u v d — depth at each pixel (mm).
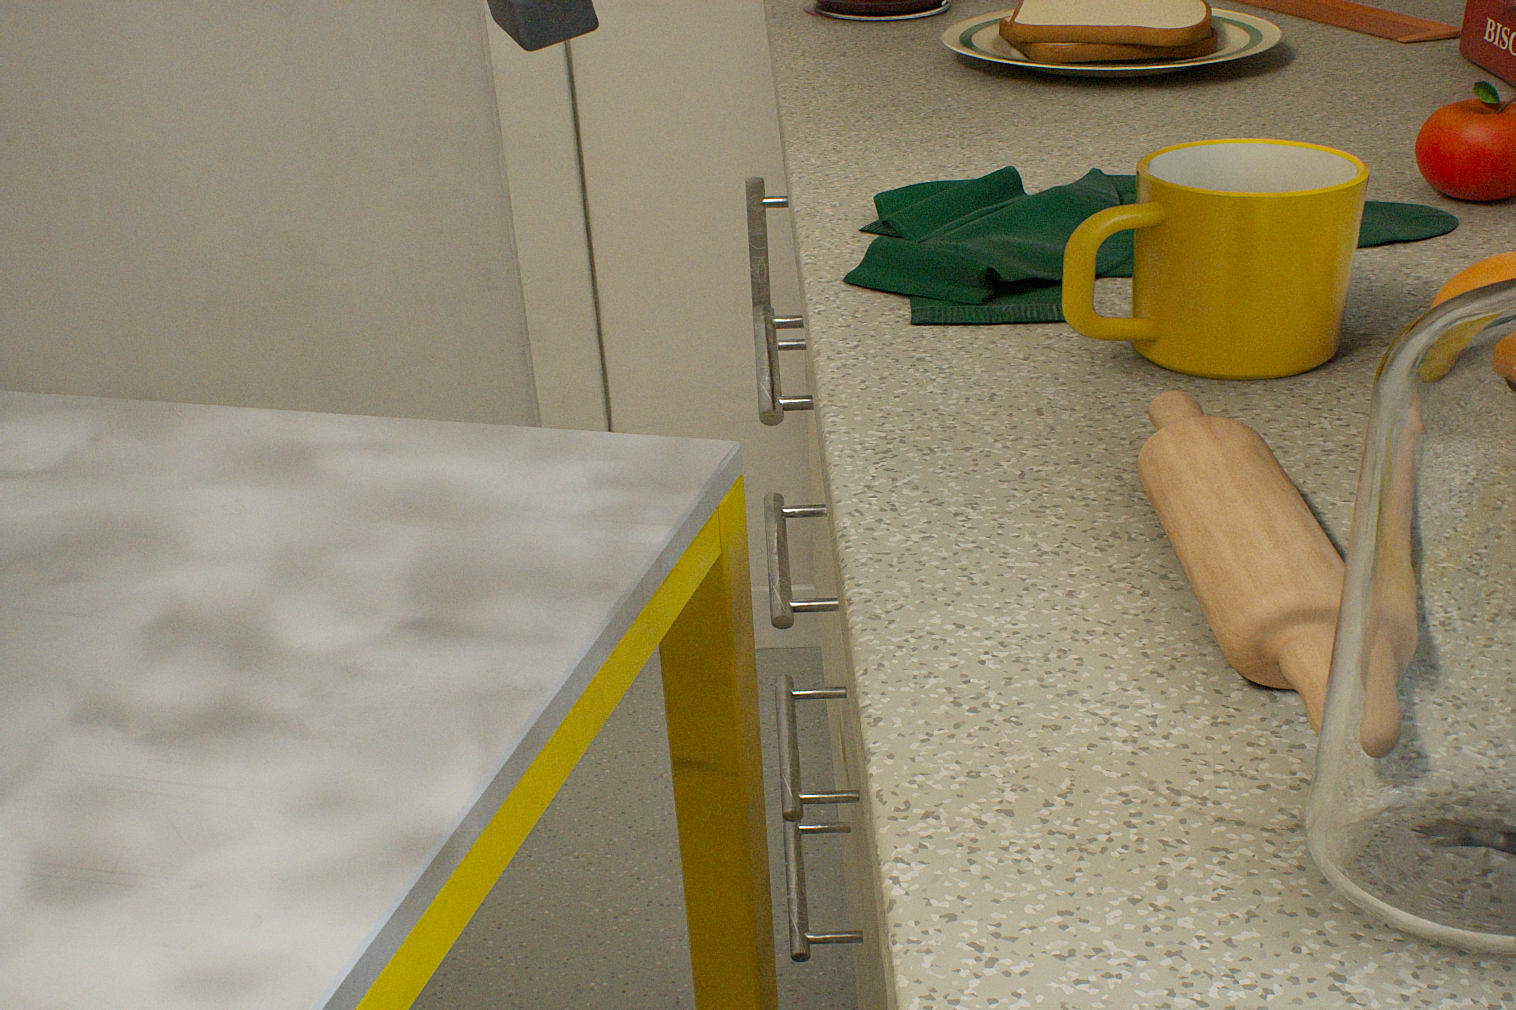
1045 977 459
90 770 521
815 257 935
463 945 1703
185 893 471
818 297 884
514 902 1755
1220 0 1426
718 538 694
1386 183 1011
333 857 482
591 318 1899
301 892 470
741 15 1738
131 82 1924
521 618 589
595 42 1750
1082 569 641
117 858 485
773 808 1874
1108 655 591
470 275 2053
